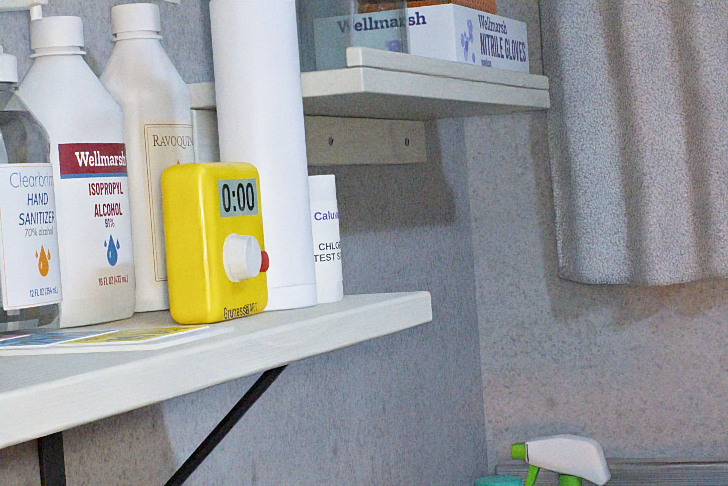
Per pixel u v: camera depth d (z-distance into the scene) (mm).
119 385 713
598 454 1742
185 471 1025
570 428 1883
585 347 1873
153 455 1188
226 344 811
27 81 993
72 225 974
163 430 1204
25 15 1066
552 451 1754
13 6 925
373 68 1233
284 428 1400
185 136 1106
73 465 1088
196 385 779
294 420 1420
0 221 908
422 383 1725
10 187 912
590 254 1817
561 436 1754
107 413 703
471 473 1859
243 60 994
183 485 1228
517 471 1854
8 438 633
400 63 1283
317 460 1460
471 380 1878
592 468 1742
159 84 1080
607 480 1742
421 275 1742
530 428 1898
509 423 1906
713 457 1805
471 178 1907
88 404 689
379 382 1611
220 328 854
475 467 1873
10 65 933
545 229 1882
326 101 1284
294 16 1012
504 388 1906
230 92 999
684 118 1803
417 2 1512
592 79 1818
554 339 1884
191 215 922
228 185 942
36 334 886
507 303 1900
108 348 790
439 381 1776
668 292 1840
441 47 1460
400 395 1663
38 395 654
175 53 1256
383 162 1622
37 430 652
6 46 1044
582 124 1811
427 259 1762
